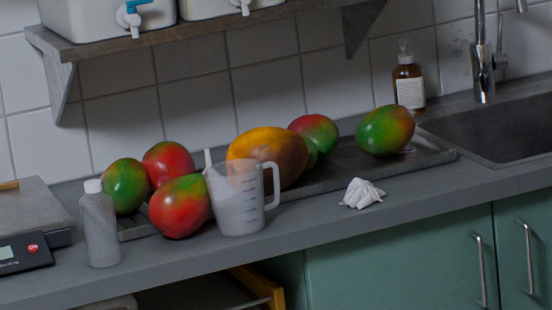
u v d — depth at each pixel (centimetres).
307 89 331.0
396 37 335.9
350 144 315.1
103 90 315.1
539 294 298.2
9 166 311.5
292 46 327.7
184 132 323.2
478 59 331.2
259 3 294.9
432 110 332.6
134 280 265.0
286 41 327.0
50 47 288.5
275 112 329.5
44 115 311.9
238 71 324.6
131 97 317.5
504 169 291.2
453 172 293.1
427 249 287.4
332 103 333.8
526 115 334.8
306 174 295.9
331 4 300.2
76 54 284.4
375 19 314.6
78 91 313.3
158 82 318.9
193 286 306.0
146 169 293.9
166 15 289.1
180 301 299.6
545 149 338.3
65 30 288.8
